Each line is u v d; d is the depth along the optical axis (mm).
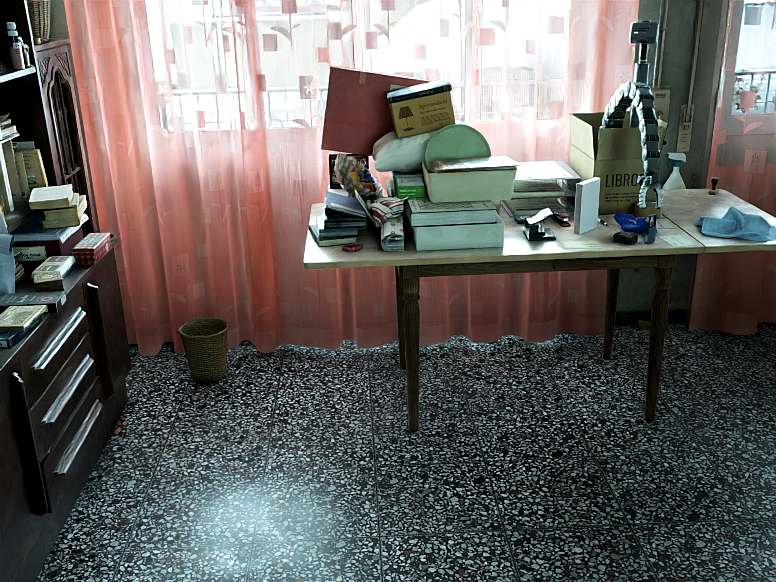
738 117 3700
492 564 2515
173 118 3589
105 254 3161
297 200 3705
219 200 3696
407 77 3363
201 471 3030
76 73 3510
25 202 3062
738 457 3029
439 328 3918
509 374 3689
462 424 3292
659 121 3289
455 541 2619
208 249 3806
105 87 3463
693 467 2974
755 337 3990
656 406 3390
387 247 2970
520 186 3410
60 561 2589
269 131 3617
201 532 2698
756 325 3964
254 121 3606
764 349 3865
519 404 3432
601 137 3197
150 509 2823
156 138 3554
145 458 3124
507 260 2902
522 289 3925
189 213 3781
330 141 3409
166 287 3949
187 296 3848
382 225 3049
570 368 3729
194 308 3909
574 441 3154
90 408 2929
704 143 3873
